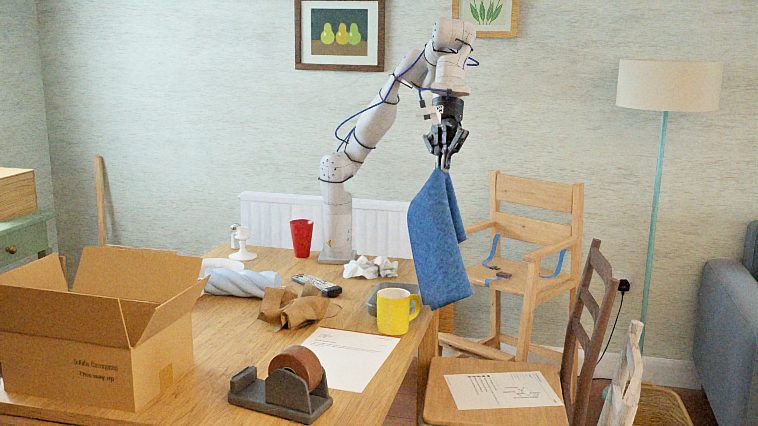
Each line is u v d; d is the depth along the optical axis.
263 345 1.711
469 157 3.164
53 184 3.682
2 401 1.435
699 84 2.565
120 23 3.400
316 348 1.697
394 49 3.134
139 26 3.382
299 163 3.352
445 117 1.717
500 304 3.167
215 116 3.395
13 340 1.439
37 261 1.570
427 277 1.745
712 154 2.935
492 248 3.010
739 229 2.975
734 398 2.366
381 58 3.133
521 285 2.710
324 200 2.305
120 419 1.376
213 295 2.029
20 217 2.870
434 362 2.288
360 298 2.025
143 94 3.455
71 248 3.744
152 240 3.623
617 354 3.204
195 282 1.590
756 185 2.923
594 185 3.069
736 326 2.400
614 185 3.050
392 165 3.252
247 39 3.276
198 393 1.479
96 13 3.417
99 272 1.650
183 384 1.516
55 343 1.413
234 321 1.850
